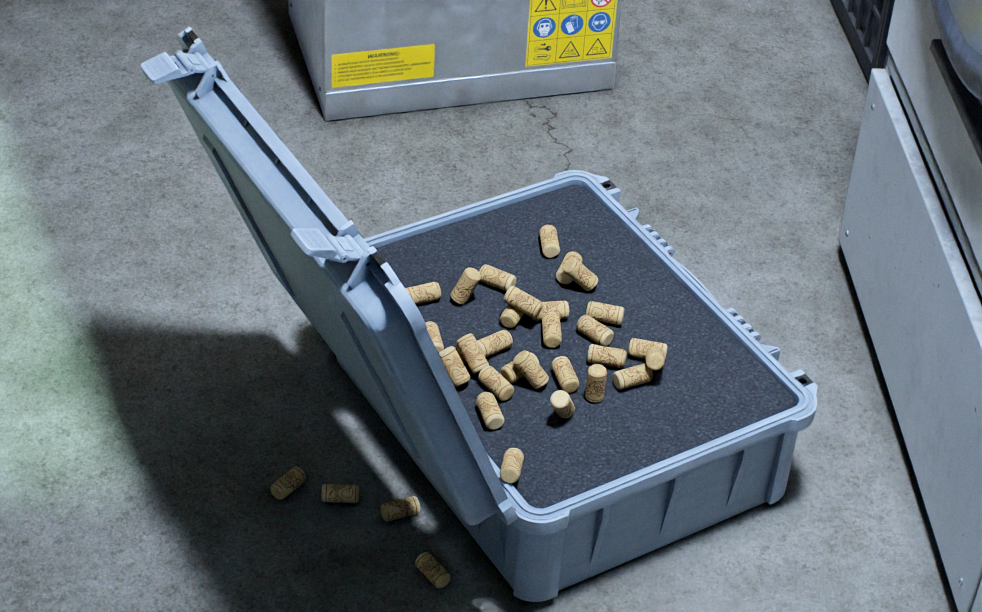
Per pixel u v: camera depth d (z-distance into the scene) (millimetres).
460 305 2372
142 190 2767
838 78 3071
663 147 2904
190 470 2351
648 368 2269
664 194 2816
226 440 2394
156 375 2476
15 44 3040
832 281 2683
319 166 2828
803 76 3070
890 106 2454
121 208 2733
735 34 3154
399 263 2427
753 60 3098
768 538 2310
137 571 2224
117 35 3070
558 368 2265
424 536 2289
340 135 2889
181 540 2264
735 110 2988
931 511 2286
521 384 2270
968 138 2171
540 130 2922
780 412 2254
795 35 3162
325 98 2885
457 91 2938
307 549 2264
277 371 2493
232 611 2186
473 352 2259
